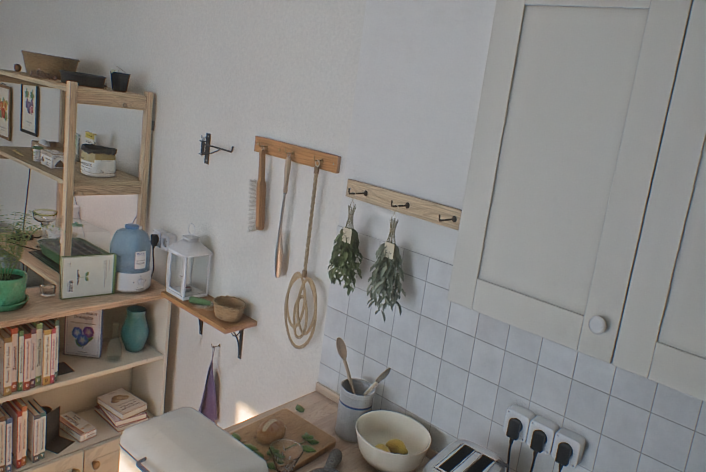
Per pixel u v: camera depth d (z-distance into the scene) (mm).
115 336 2820
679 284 1114
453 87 1755
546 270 1279
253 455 1475
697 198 1086
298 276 2175
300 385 2262
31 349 2258
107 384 2843
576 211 1230
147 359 2673
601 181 1194
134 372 2924
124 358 2643
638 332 1159
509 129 1314
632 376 1472
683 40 1084
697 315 1098
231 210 2466
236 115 2406
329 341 2138
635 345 1164
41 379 2322
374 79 1942
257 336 2409
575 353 1561
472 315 1753
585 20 1194
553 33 1237
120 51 2955
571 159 1230
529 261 1303
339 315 2098
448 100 1768
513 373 1679
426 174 1835
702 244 1085
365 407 1878
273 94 2257
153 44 2762
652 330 1142
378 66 1928
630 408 1480
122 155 3006
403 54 1862
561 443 1543
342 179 2059
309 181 2163
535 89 1270
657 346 1138
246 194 2397
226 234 2498
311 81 2125
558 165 1248
